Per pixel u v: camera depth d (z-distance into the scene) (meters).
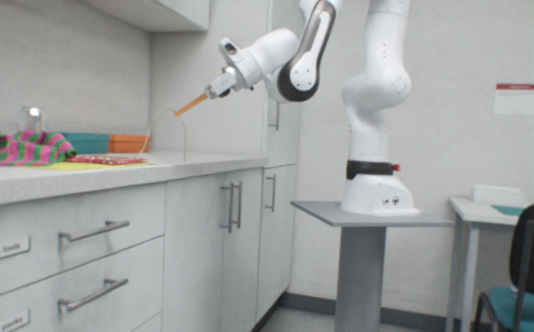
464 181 2.267
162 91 2.034
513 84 2.170
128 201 0.981
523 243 1.315
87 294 0.873
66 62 1.546
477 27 2.202
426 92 2.292
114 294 0.957
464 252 2.290
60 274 0.799
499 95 2.192
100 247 0.900
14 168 0.801
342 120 2.427
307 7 1.080
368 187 1.171
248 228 1.776
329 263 2.503
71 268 0.834
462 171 2.267
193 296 1.335
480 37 2.201
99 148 1.400
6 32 1.310
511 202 2.046
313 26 1.038
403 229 2.372
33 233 0.732
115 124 1.831
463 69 2.233
